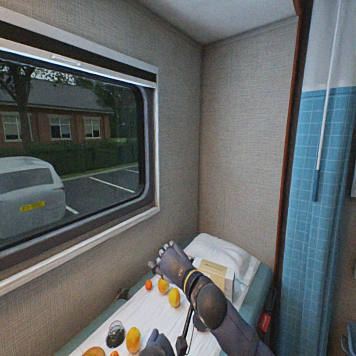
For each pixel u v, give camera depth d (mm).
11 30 637
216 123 1601
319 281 1126
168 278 546
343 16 991
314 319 1163
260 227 1479
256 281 1165
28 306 779
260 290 1107
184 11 1135
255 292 1090
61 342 897
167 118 1329
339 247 1288
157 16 1170
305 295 1169
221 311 427
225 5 1084
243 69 1423
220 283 1011
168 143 1364
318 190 1075
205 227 1796
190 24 1274
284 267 1254
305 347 1207
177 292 979
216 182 1666
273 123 1341
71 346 831
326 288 1156
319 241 1101
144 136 1208
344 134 1001
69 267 888
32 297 786
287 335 1292
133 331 797
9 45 634
